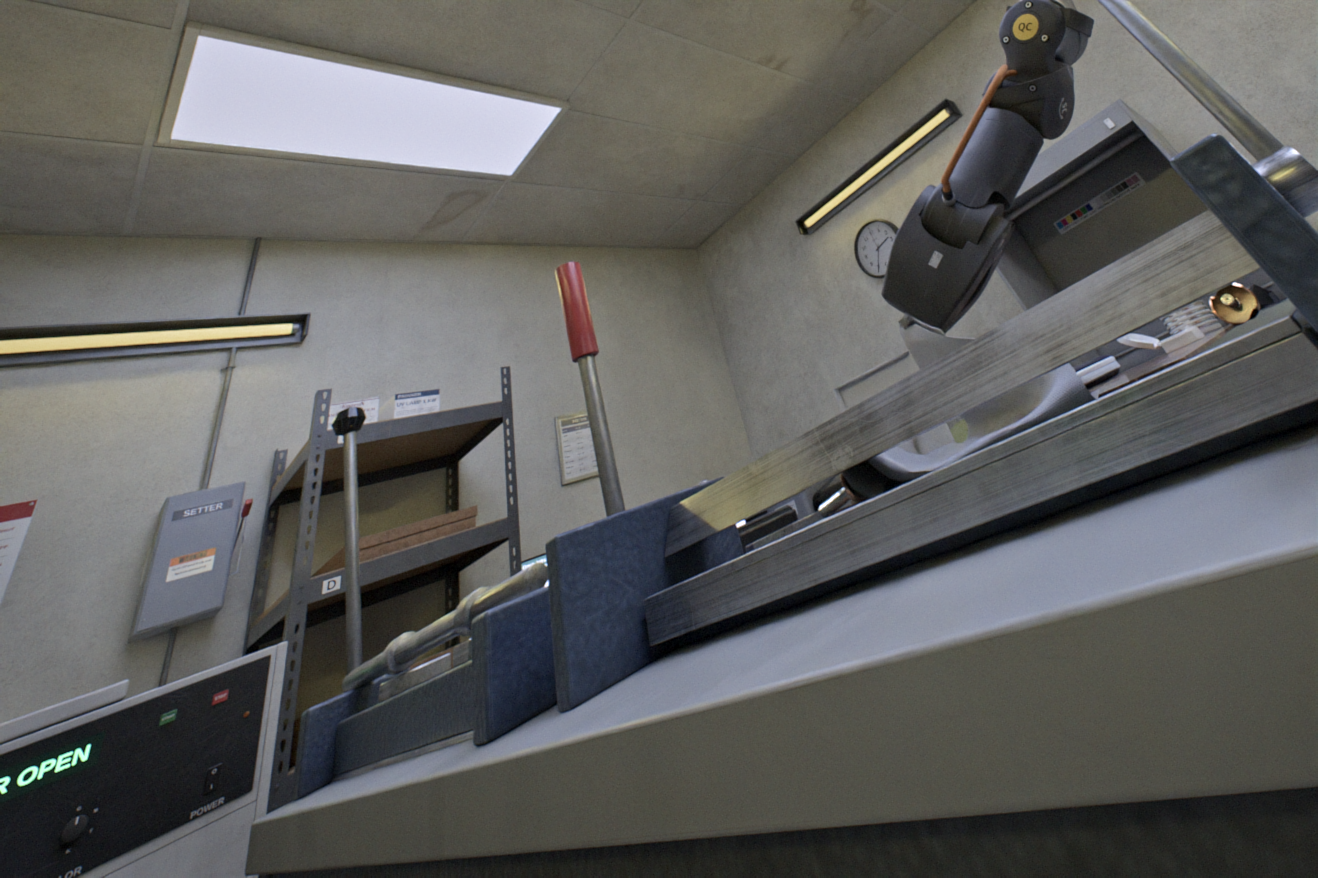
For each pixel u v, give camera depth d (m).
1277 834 0.135
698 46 2.587
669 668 0.359
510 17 2.109
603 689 0.390
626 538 0.457
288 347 2.363
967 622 0.185
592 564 0.431
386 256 2.831
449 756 0.422
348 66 1.989
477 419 2.127
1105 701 0.150
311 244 2.651
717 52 2.665
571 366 3.095
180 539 1.796
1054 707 0.158
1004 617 0.174
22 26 1.563
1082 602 0.159
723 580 0.383
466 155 2.553
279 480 1.995
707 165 3.419
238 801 1.202
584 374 0.547
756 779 0.215
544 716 0.401
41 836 1.048
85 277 2.107
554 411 2.892
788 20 2.677
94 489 1.825
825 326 3.317
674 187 3.479
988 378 0.324
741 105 3.069
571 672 0.384
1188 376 0.239
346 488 0.823
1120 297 0.291
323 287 2.576
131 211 2.164
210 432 2.069
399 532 1.821
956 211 0.507
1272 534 0.144
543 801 0.295
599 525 0.450
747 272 3.853
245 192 2.298
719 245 4.109
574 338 0.561
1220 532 0.162
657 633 0.414
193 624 1.788
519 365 2.921
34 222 2.053
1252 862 0.137
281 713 1.438
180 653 1.740
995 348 0.331
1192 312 0.622
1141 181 2.345
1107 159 2.451
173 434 2.007
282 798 1.364
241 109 1.968
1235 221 0.193
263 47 1.822
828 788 0.196
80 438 1.870
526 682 0.425
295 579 1.591
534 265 3.328
